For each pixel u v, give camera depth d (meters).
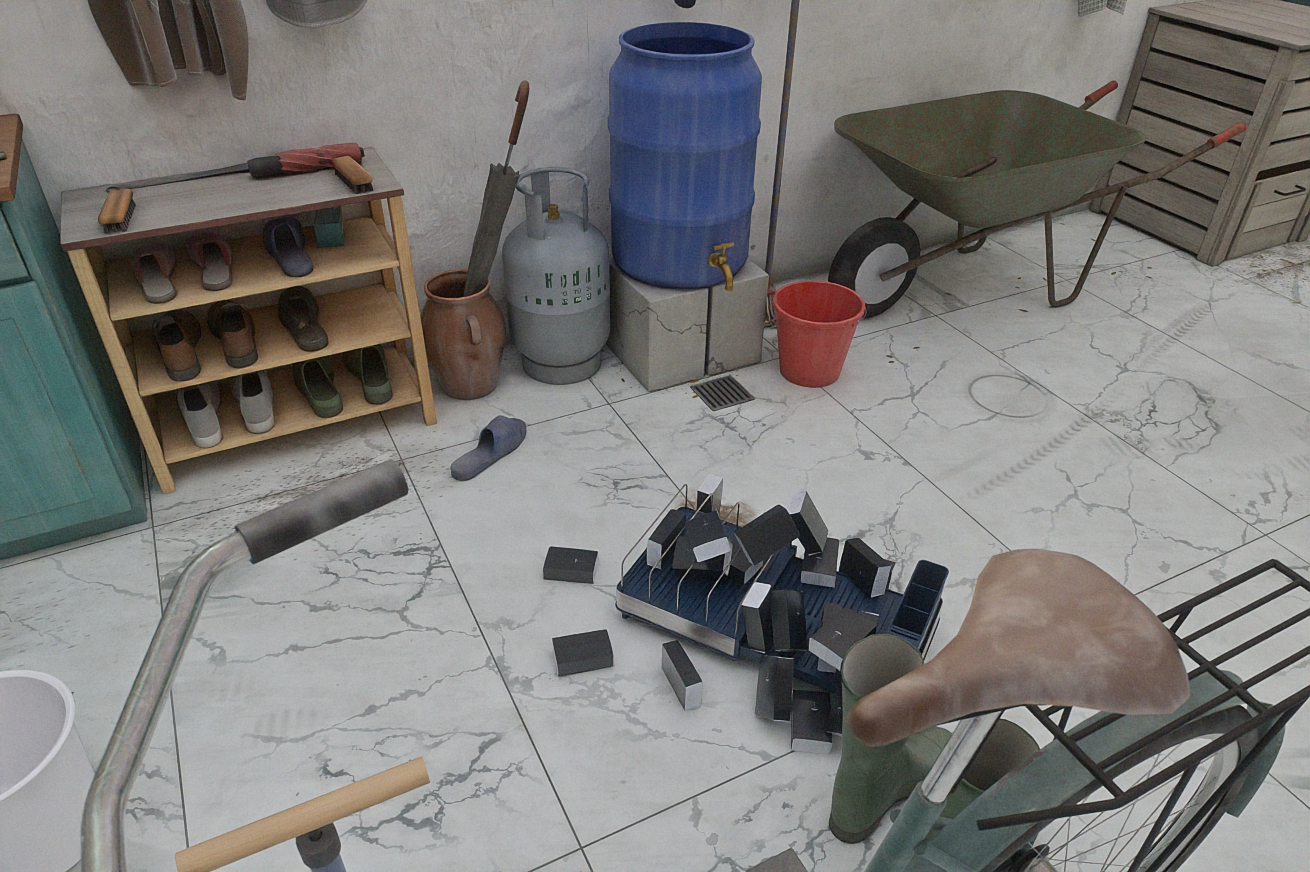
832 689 1.800
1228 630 2.007
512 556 2.162
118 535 2.203
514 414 2.621
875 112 3.024
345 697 1.837
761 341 2.808
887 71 3.013
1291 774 1.725
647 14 2.545
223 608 2.022
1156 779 0.863
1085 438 2.563
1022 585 0.767
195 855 0.923
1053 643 0.719
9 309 1.813
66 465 2.026
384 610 2.023
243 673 1.881
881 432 2.573
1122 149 2.777
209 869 0.927
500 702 1.832
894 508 2.316
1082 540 2.230
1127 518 2.297
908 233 2.941
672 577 1.999
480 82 2.438
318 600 2.044
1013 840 0.911
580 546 2.192
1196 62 3.625
